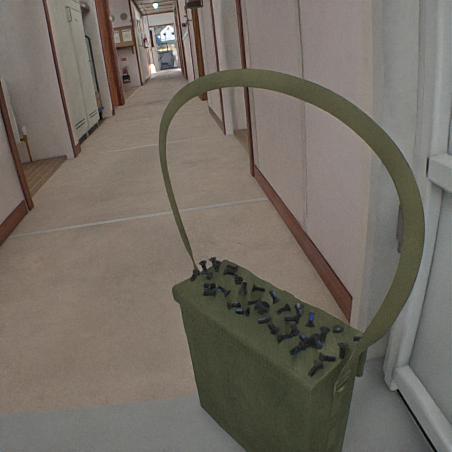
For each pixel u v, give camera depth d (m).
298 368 0.356
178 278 1.012
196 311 0.475
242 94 2.574
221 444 0.555
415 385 0.475
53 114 2.464
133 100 5.493
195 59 4.475
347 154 0.686
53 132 2.516
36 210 1.622
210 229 1.261
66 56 2.566
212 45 2.519
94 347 0.791
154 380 0.694
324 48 0.696
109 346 0.791
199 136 2.593
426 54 0.346
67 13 2.682
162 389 0.672
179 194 1.593
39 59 2.297
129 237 1.270
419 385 0.474
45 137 2.522
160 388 0.674
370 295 0.607
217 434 0.573
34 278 1.082
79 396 0.666
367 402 0.589
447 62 0.331
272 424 0.420
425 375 0.470
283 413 0.392
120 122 3.634
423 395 0.457
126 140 2.770
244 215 1.333
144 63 10.007
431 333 0.450
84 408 0.639
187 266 1.063
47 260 1.179
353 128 0.263
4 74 2.300
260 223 1.262
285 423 0.396
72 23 2.795
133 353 0.766
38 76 2.343
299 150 0.980
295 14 0.803
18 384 0.698
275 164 1.273
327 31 0.664
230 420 0.529
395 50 0.444
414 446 0.498
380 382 0.622
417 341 0.487
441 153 0.373
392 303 0.286
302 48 0.817
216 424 0.591
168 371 0.712
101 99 4.037
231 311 0.452
